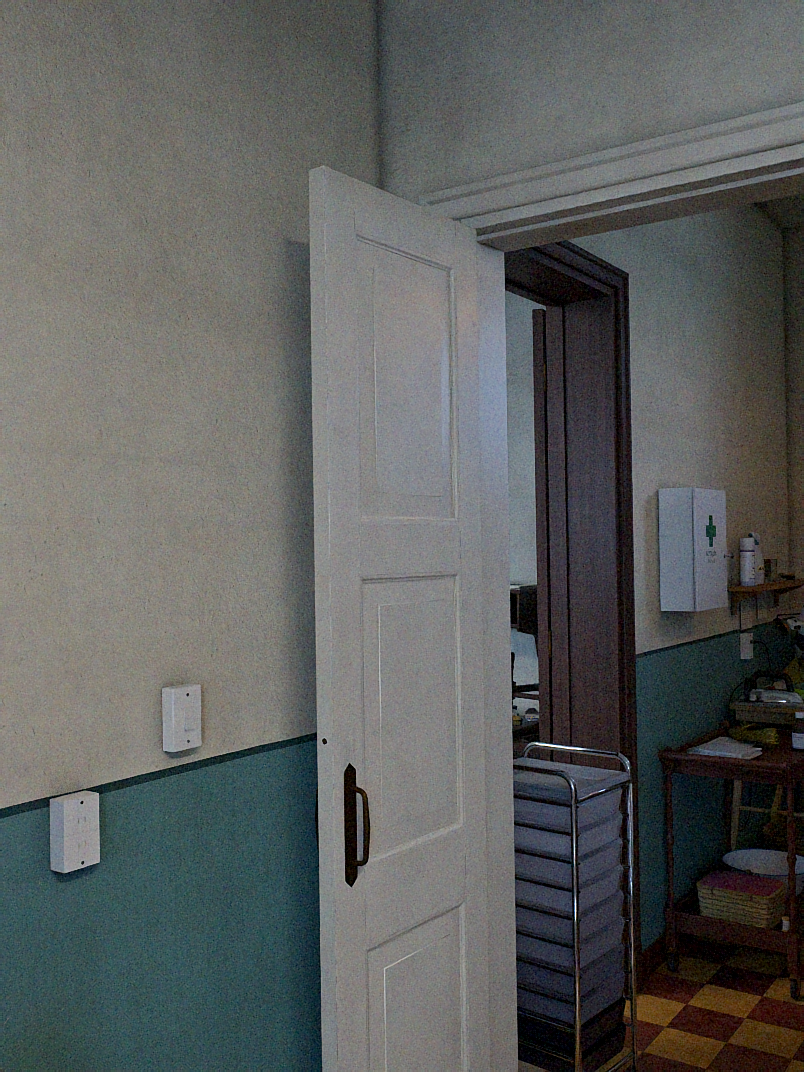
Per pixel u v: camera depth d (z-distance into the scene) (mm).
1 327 1616
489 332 2436
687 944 4023
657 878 3837
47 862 1666
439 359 2185
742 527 4791
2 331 1617
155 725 1858
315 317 1916
